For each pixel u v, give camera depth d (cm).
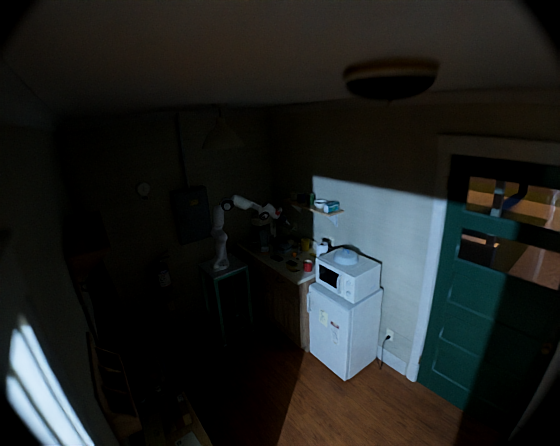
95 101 114.2
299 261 293.7
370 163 237.6
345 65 77.2
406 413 217.2
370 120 227.8
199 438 135.9
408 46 55.2
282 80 102.9
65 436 48.0
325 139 273.2
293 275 268.2
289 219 353.2
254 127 333.8
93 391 86.6
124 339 143.7
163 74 72.5
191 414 149.5
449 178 187.8
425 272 215.1
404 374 254.4
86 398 72.7
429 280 214.2
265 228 354.0
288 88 132.0
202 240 327.6
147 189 276.4
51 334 60.8
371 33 46.0
